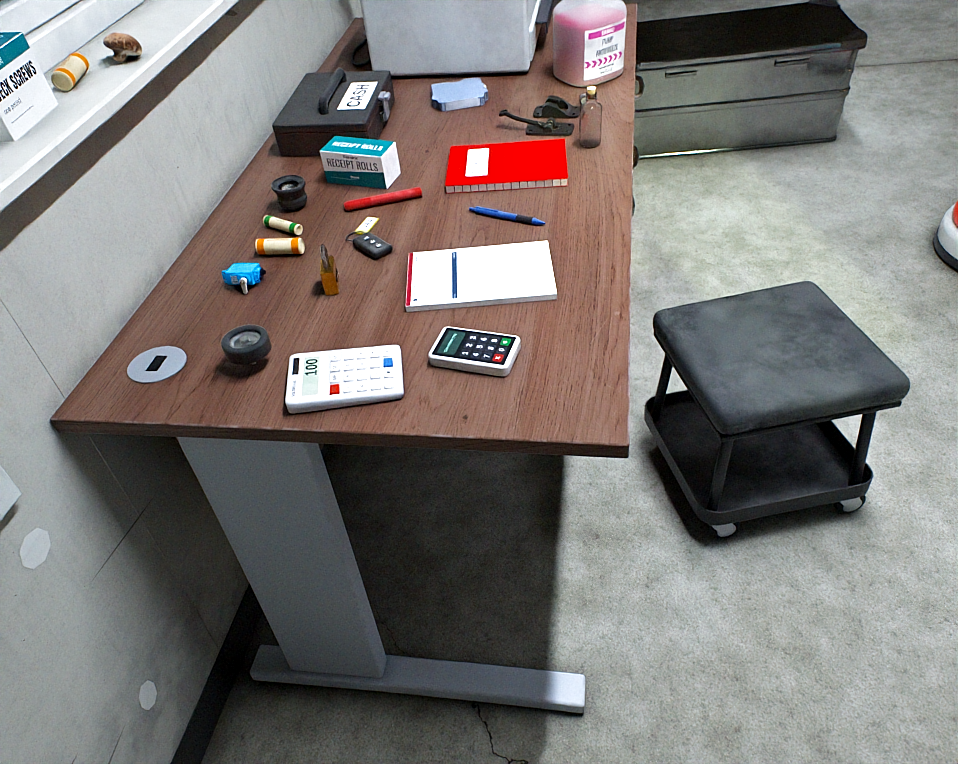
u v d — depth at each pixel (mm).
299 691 1501
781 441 1739
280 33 1637
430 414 946
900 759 1335
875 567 1596
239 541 1209
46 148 944
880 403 1435
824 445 1720
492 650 1525
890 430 1858
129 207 1150
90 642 1108
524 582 1630
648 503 1755
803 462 1690
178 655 1331
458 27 1651
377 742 1418
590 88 1368
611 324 1045
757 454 1716
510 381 978
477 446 920
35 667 1009
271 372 1032
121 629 1174
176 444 1289
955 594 1542
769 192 2691
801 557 1624
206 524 1396
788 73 2744
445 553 1701
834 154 2833
